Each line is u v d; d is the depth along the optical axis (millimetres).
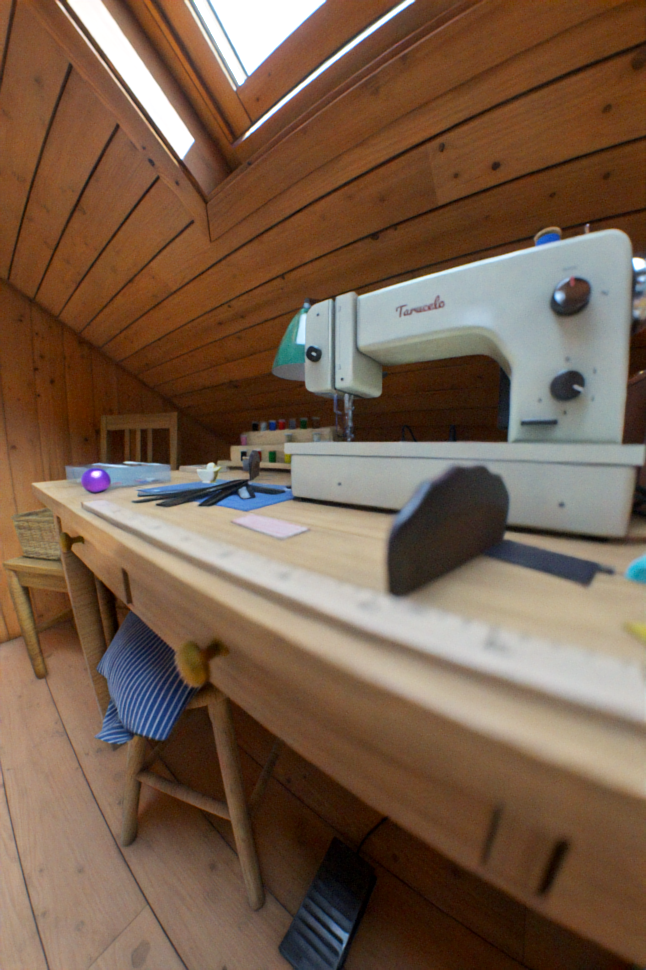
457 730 73
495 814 112
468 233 456
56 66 348
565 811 58
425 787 118
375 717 89
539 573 158
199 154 481
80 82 366
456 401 871
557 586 141
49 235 678
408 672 89
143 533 212
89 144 455
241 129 485
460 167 377
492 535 198
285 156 415
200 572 162
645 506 284
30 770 558
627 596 127
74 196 561
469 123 329
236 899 394
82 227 636
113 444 1300
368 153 393
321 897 383
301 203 487
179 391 1375
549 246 225
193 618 154
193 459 1674
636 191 330
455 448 255
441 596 137
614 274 202
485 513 179
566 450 207
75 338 1123
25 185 552
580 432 231
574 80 262
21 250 749
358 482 317
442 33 257
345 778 147
